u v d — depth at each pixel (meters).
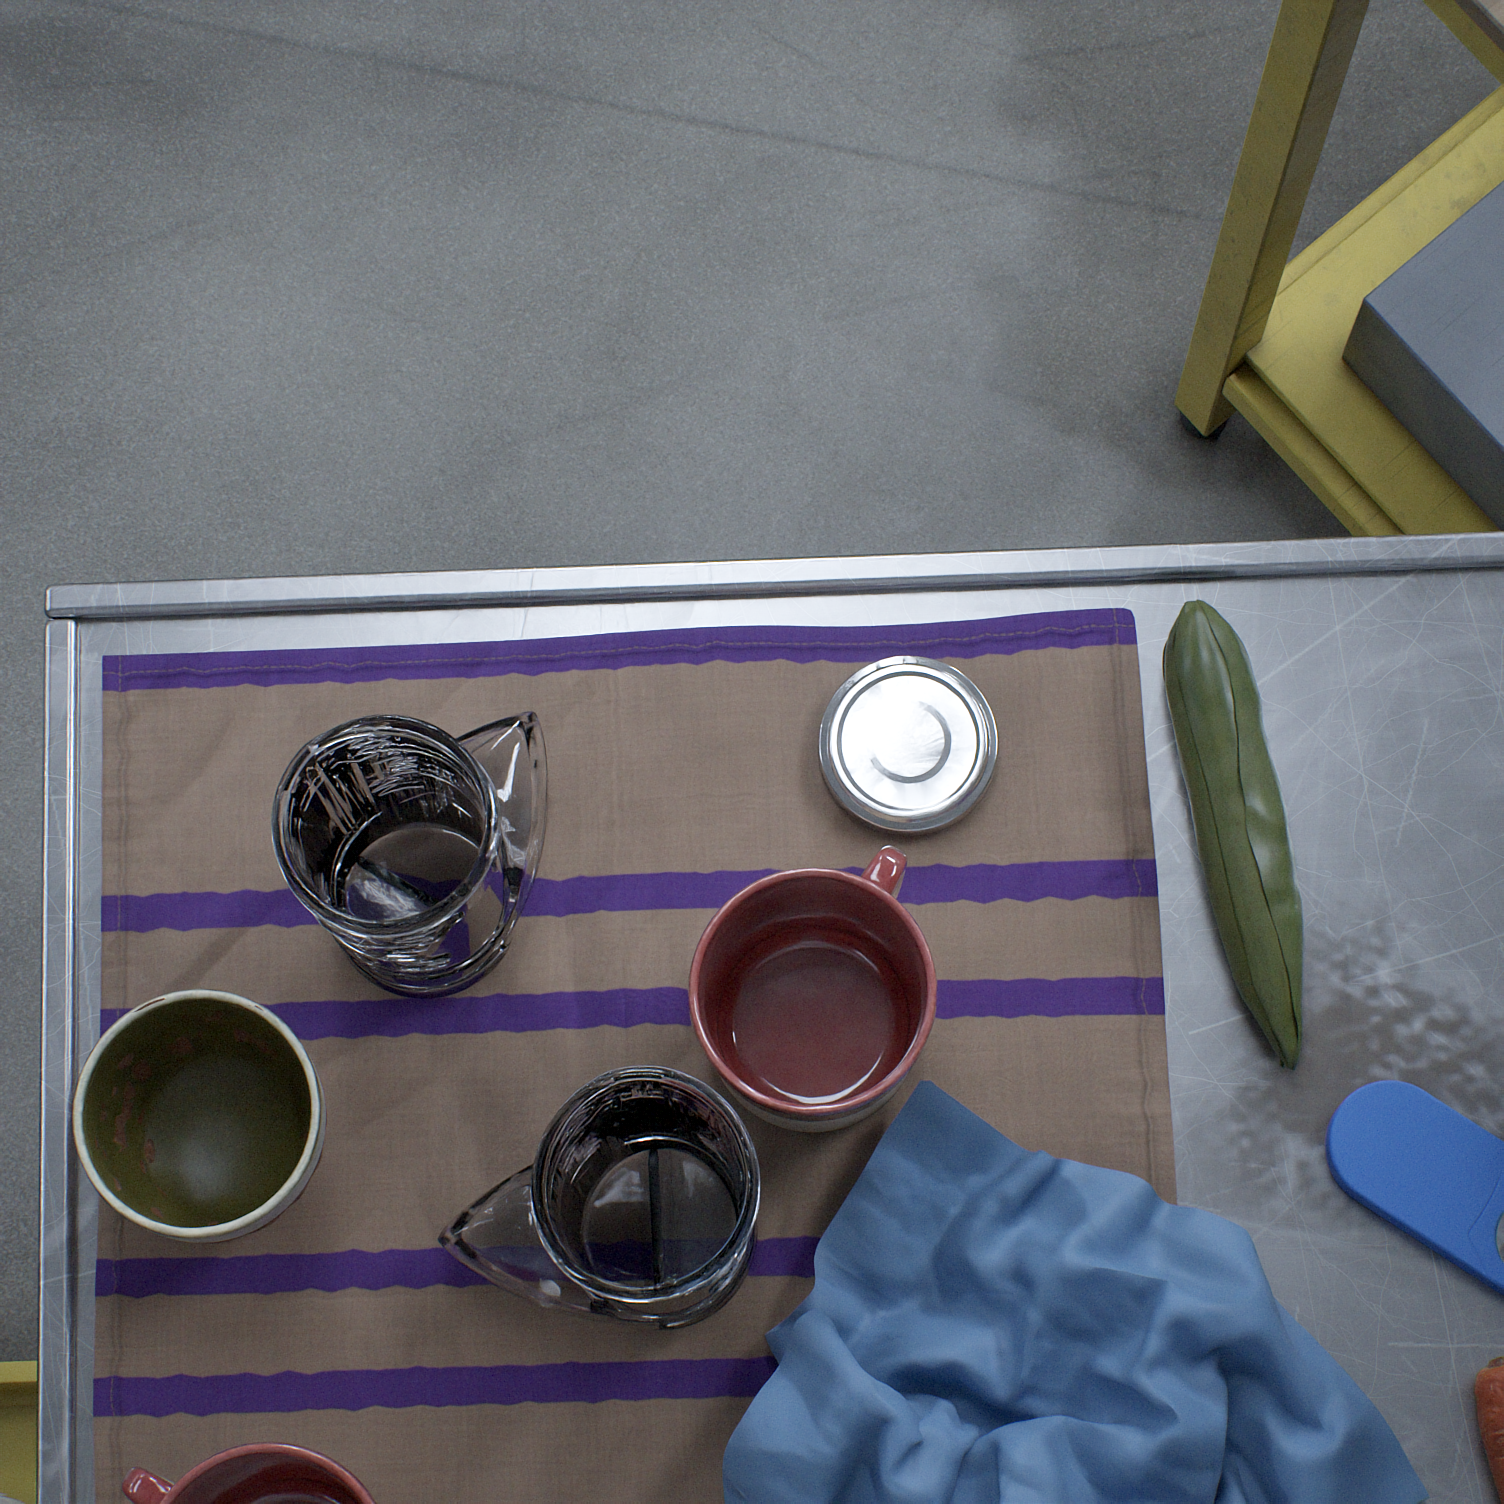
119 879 1.488
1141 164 2.508
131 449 2.472
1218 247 2.180
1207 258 2.493
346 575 1.507
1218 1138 1.462
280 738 1.500
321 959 1.480
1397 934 1.479
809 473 2.464
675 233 2.501
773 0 2.536
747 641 1.507
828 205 2.504
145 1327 1.449
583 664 1.505
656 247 2.499
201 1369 1.446
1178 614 1.508
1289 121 1.964
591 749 1.498
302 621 1.511
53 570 2.454
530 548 2.454
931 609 1.510
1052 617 1.508
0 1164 2.369
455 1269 1.453
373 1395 1.443
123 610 1.505
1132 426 2.469
